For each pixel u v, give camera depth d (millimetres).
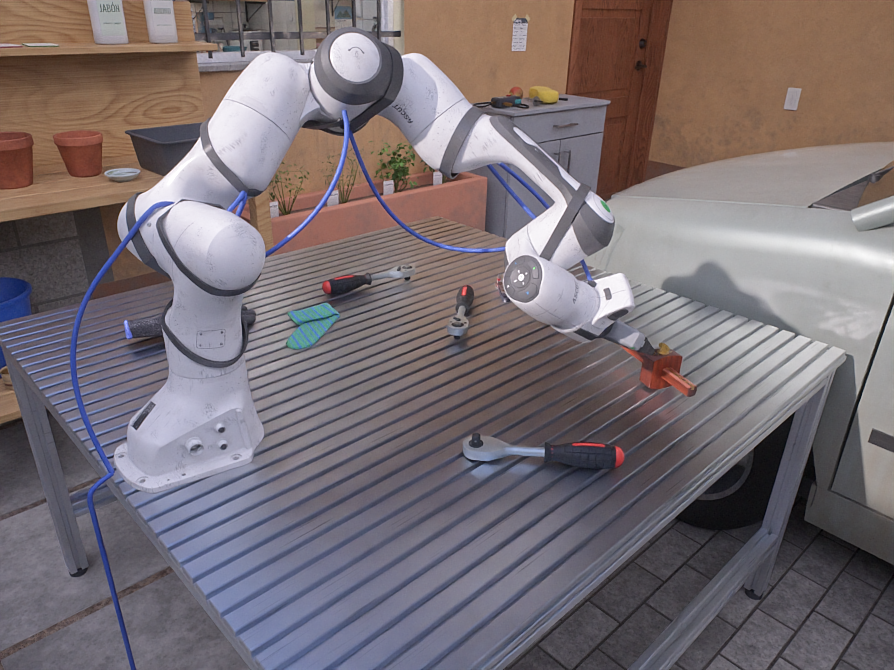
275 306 1579
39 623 1619
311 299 1621
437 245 1168
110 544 1855
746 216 1628
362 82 935
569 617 1685
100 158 2044
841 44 3570
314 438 1115
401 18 2905
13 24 1969
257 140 943
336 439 1114
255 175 955
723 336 1519
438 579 852
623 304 1049
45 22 2019
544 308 1008
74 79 2120
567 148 3445
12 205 1746
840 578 1819
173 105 2349
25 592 1700
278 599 817
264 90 946
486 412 1199
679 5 4124
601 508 979
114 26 2053
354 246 1971
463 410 1202
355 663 742
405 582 853
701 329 1529
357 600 819
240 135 934
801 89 3766
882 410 1473
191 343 972
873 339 1448
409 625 788
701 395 1270
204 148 930
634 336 1118
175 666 1526
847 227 1473
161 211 925
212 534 912
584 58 3963
